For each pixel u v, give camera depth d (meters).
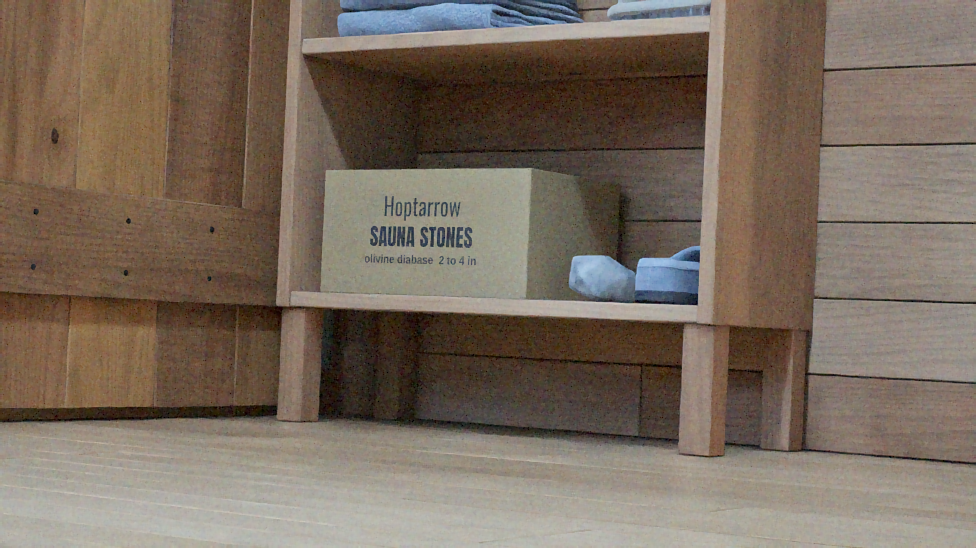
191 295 2.312
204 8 2.338
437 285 2.264
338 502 1.349
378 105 2.505
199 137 2.337
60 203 2.131
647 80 2.393
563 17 2.364
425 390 2.561
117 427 2.104
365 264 2.324
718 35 2.047
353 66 2.459
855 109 2.237
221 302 2.357
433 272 2.268
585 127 2.440
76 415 2.223
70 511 1.212
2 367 2.086
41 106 2.123
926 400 2.175
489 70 2.441
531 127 2.485
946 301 2.168
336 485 1.492
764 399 2.229
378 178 2.319
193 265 2.313
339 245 2.348
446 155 2.558
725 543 1.198
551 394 2.451
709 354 2.048
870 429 2.210
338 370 2.626
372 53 2.336
